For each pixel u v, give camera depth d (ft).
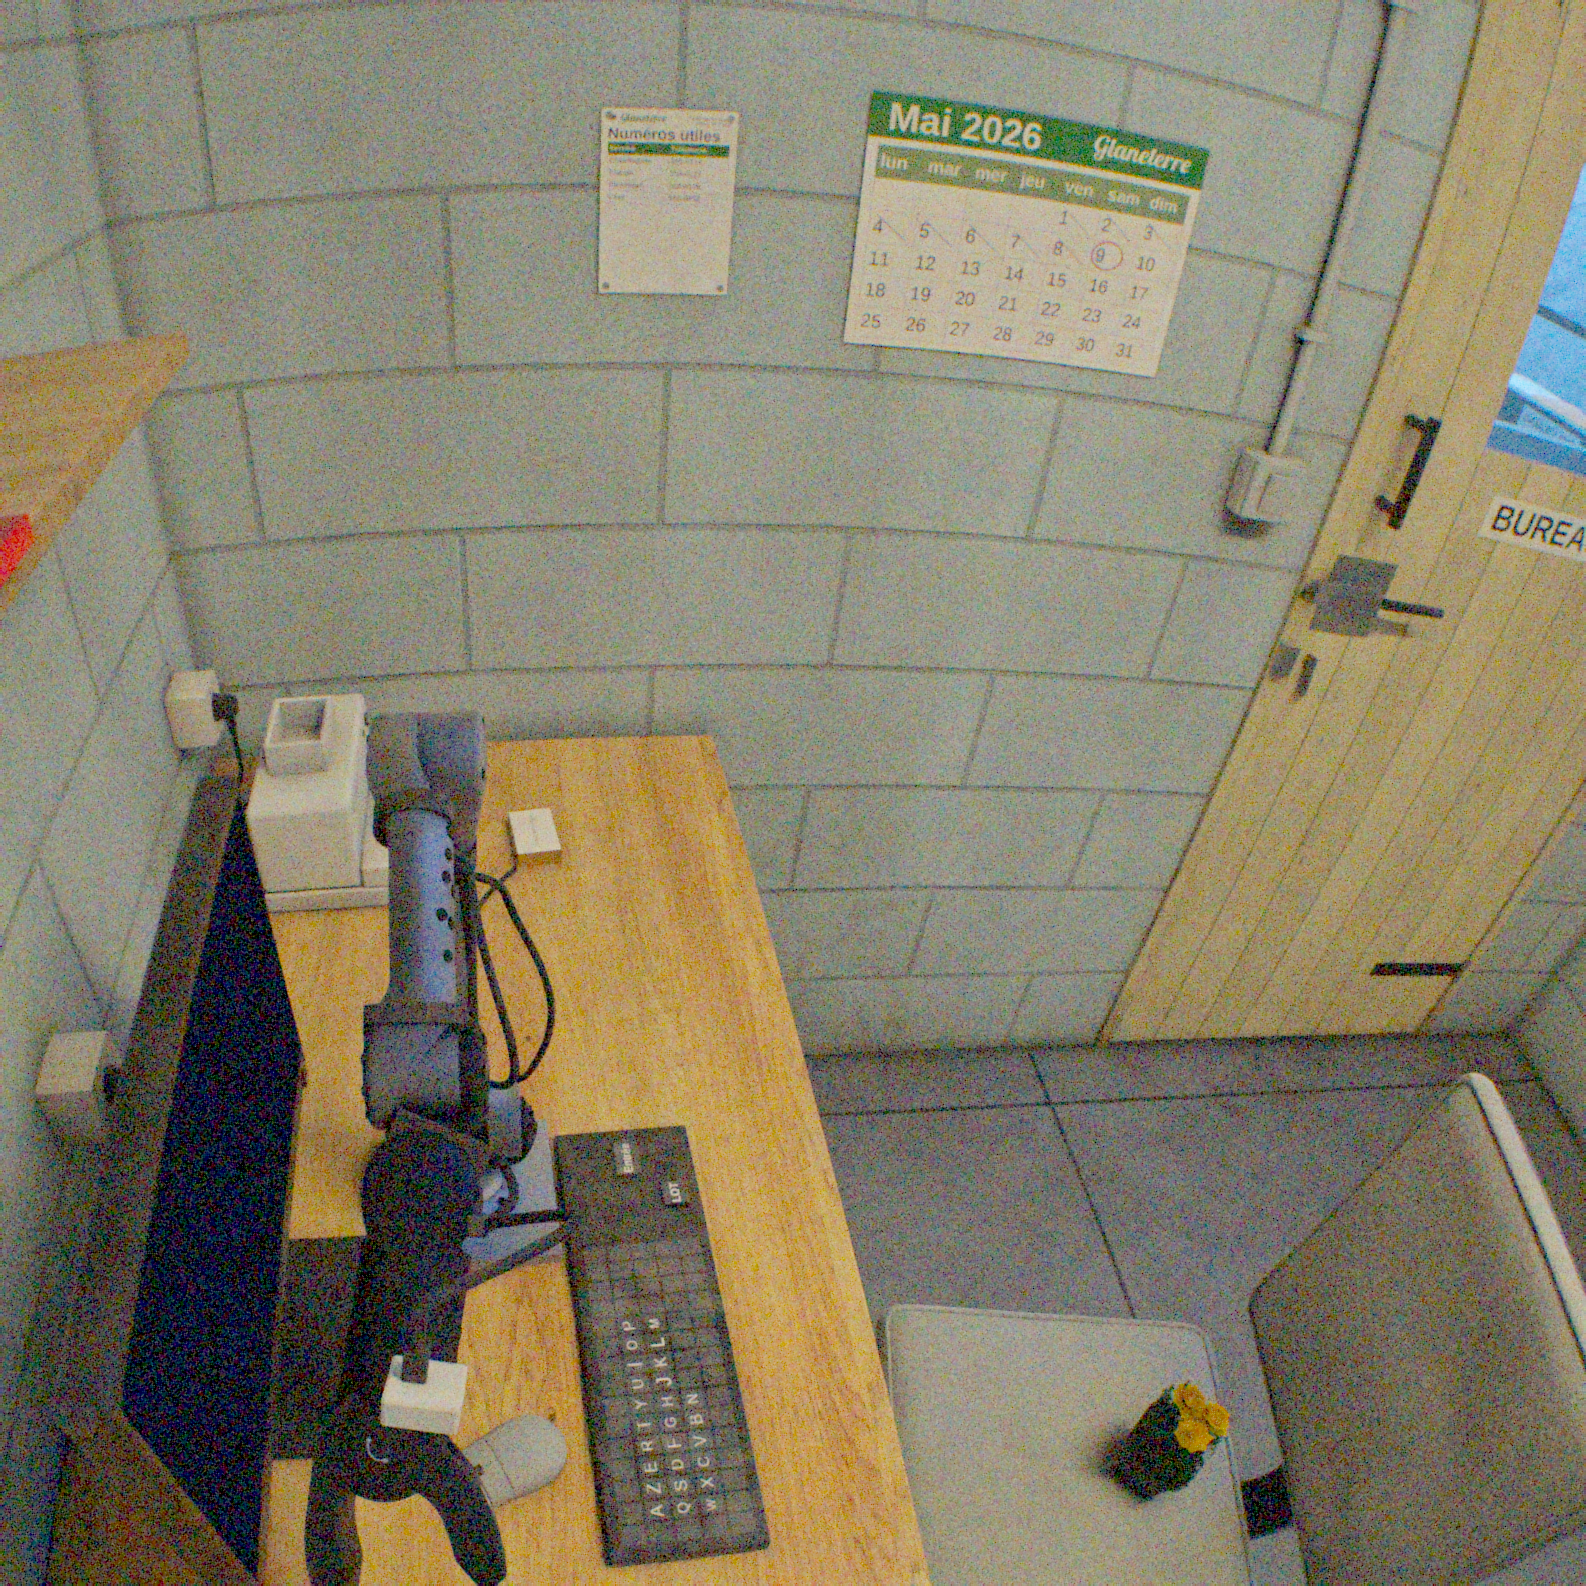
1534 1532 2.427
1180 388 3.968
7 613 2.803
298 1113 3.354
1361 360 3.784
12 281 2.598
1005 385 3.998
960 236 3.511
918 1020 7.056
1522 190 3.037
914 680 5.131
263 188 3.263
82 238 3.065
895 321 3.787
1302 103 2.957
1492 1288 2.738
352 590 4.597
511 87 3.065
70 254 2.985
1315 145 3.083
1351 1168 6.729
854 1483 3.013
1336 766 5.552
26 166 2.556
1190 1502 3.857
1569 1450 2.337
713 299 3.723
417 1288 2.069
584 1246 3.423
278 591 4.562
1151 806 5.780
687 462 4.252
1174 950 6.664
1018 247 3.534
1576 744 5.376
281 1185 3.046
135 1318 1.808
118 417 1.859
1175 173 3.247
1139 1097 7.079
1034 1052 7.309
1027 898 6.284
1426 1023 7.357
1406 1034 7.515
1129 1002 6.997
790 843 5.887
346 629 4.742
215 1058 2.419
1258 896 6.325
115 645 3.709
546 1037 3.072
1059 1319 4.395
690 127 3.199
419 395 3.955
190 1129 2.202
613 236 3.509
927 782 5.613
